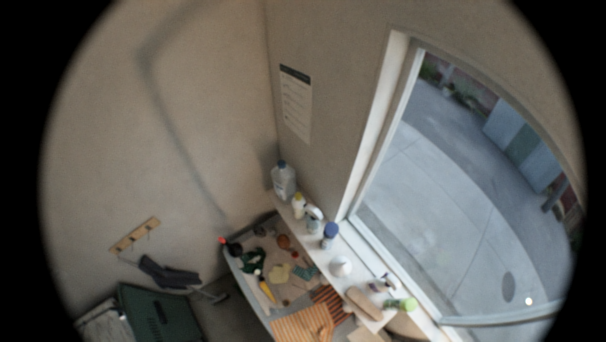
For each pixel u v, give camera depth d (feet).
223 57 1.634
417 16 0.509
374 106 1.187
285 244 4.160
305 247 2.891
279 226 4.794
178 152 2.154
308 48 1.319
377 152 1.744
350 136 1.566
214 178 2.995
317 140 2.106
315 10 0.957
